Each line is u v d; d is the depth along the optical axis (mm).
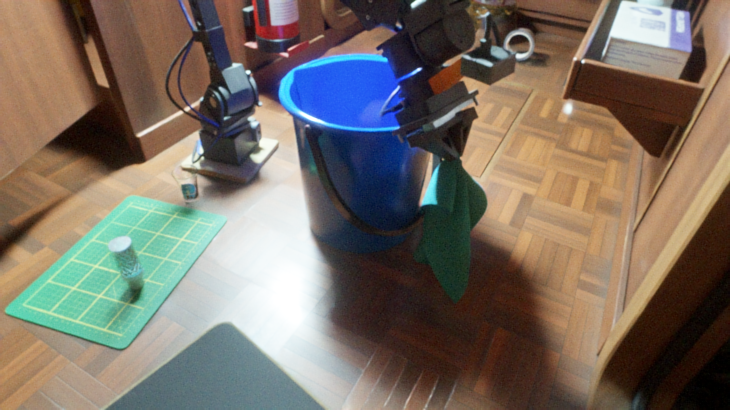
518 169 1033
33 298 707
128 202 891
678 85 643
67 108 812
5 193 903
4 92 684
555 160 1067
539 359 661
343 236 790
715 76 607
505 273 788
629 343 560
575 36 1706
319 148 648
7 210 865
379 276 773
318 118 850
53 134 788
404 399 608
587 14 1596
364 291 747
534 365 654
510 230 874
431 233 660
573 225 892
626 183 987
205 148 974
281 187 950
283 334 679
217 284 747
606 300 739
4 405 580
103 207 882
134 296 718
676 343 512
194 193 877
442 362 652
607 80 684
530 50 1483
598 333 700
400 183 723
